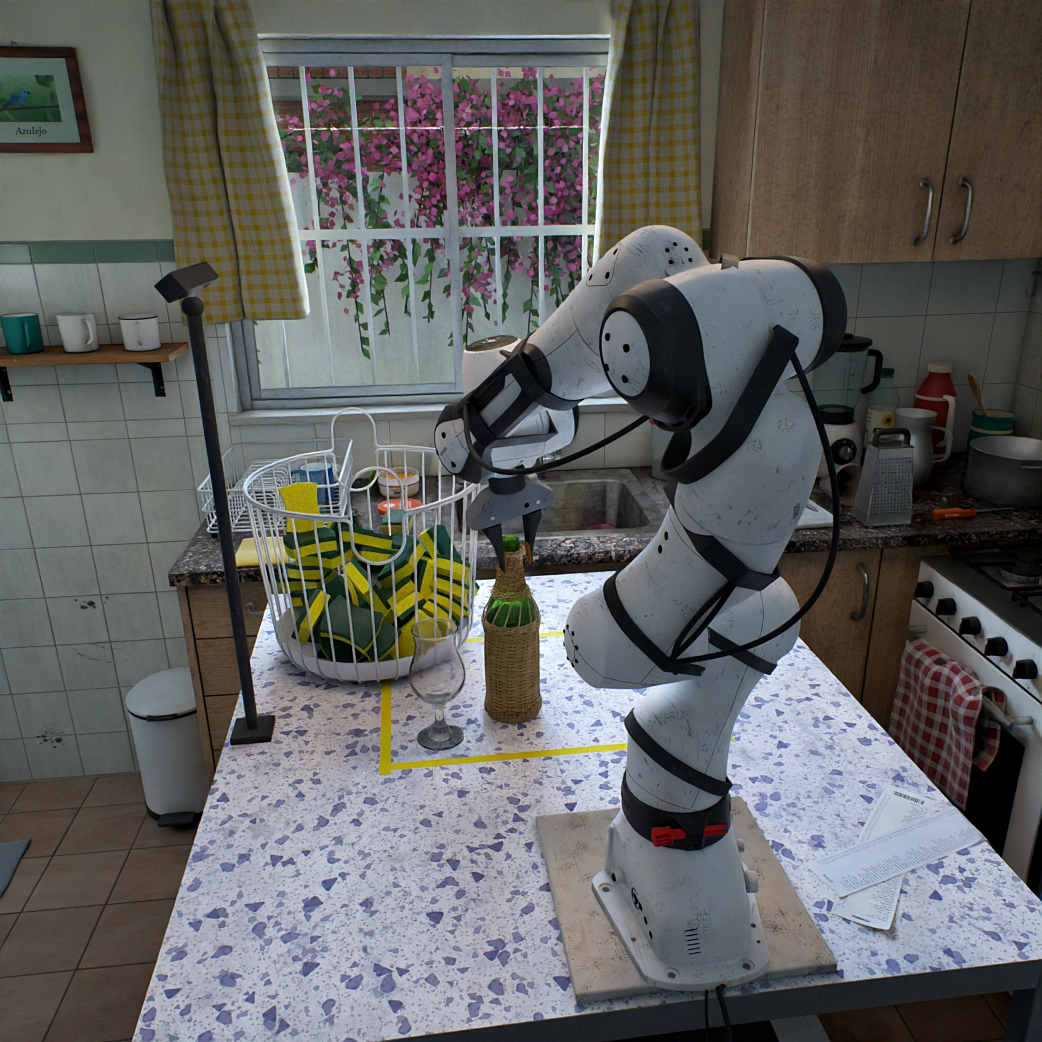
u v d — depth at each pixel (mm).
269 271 2282
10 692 2629
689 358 684
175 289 1070
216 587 1963
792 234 2085
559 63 2270
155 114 2146
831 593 2121
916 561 2113
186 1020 911
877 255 2121
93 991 2014
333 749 1343
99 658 2618
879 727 1377
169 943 1004
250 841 1157
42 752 2707
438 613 1547
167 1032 899
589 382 896
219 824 1189
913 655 1940
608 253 819
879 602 2142
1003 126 2048
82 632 2585
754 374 702
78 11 2060
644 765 960
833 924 1014
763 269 730
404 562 1557
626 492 2407
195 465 2447
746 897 950
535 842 1146
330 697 1481
